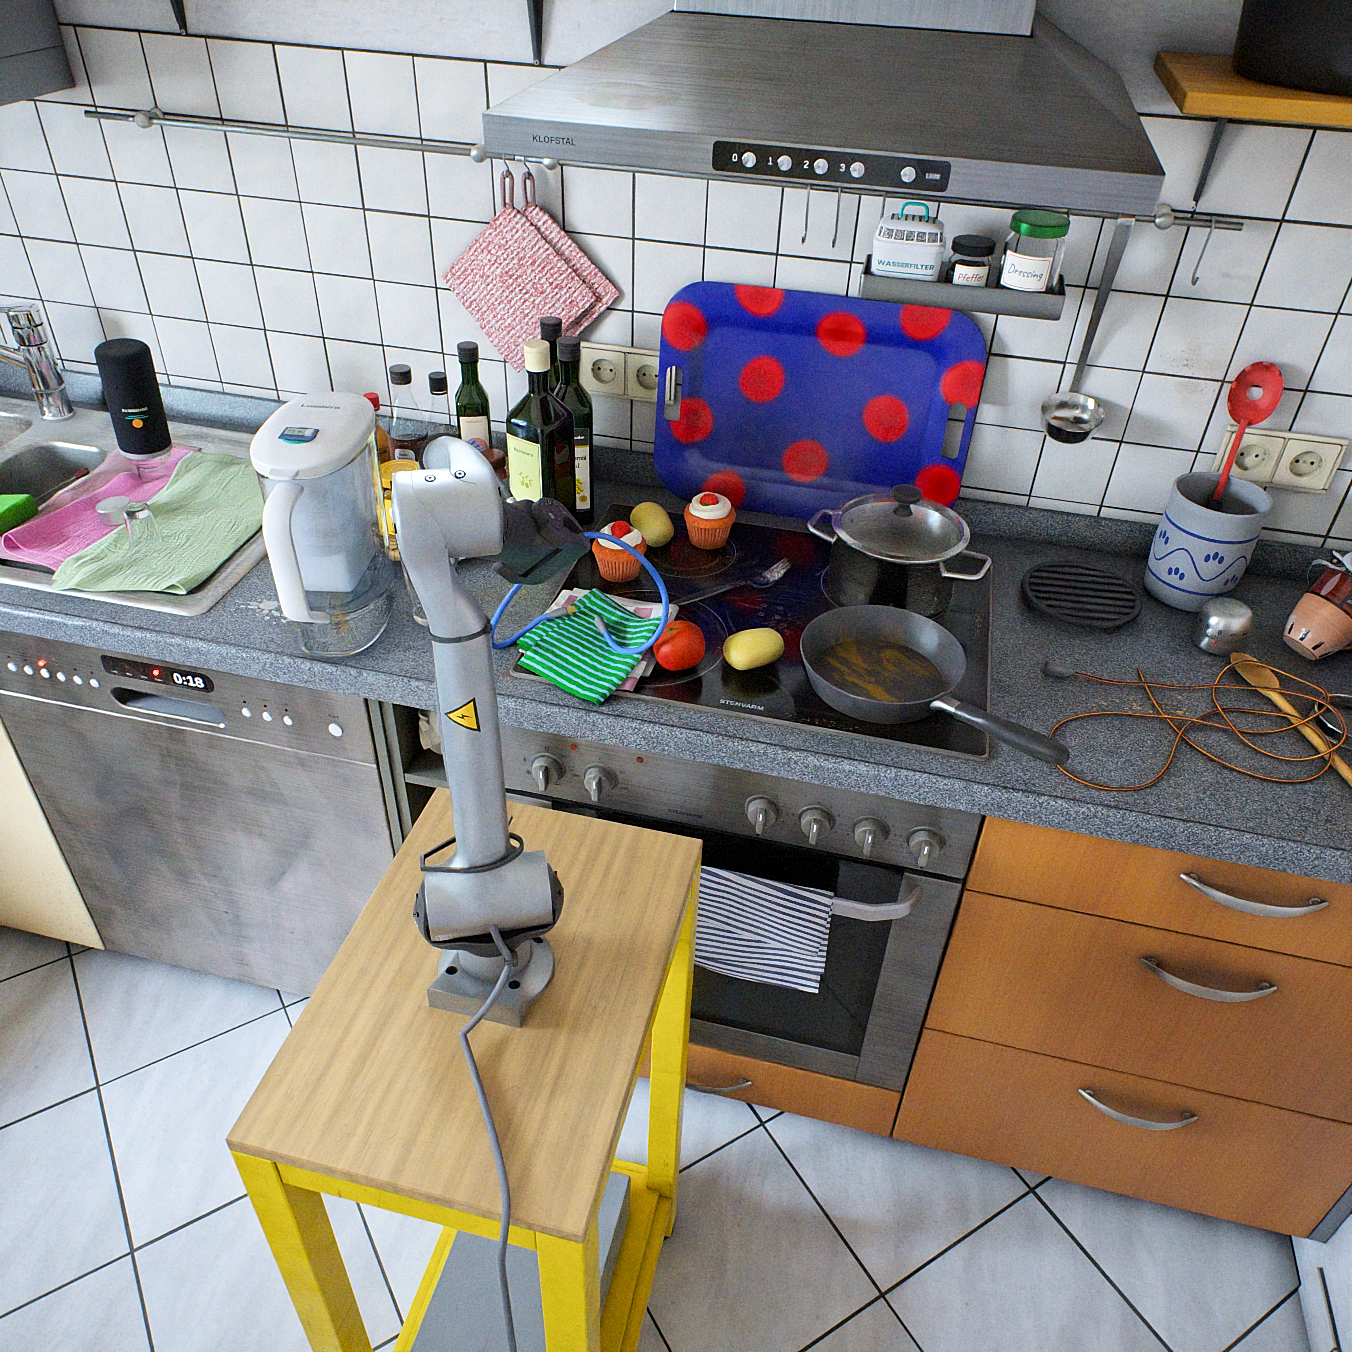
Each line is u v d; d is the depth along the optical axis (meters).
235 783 1.540
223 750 1.503
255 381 1.816
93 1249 1.609
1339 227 1.318
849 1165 1.748
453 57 1.445
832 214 1.444
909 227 1.329
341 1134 0.885
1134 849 1.224
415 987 0.998
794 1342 1.541
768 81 1.020
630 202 1.498
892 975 1.449
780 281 1.512
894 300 1.366
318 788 1.503
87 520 1.576
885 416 1.575
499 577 1.504
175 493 1.637
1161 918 1.276
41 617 1.402
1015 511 1.620
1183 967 1.314
